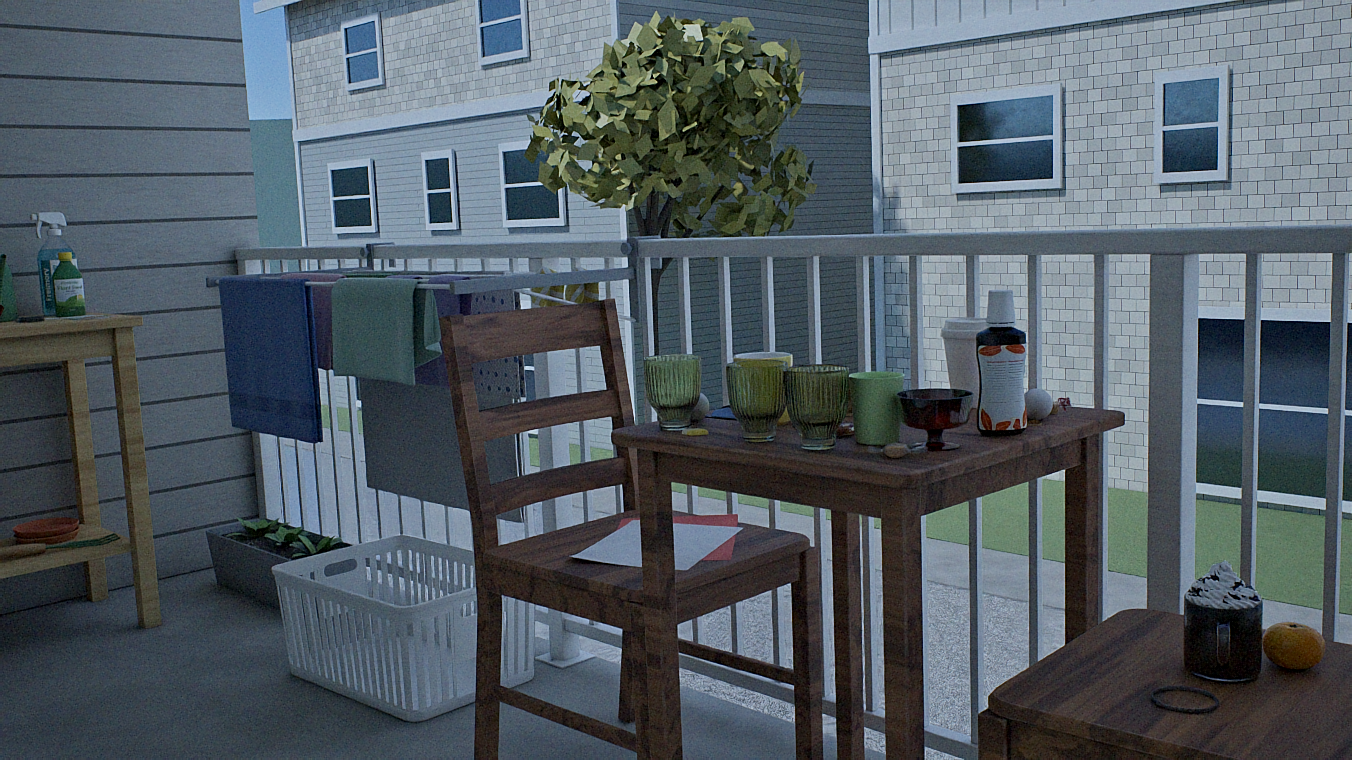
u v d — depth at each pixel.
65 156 3.486
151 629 3.279
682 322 2.511
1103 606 1.933
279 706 2.713
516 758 2.401
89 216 3.540
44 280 3.345
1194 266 1.784
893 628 1.515
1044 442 1.633
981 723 1.460
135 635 3.235
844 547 2.110
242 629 3.248
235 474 3.885
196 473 3.801
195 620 3.340
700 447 1.671
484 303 2.597
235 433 3.877
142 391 3.674
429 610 2.572
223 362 3.835
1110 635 1.644
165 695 2.805
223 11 3.763
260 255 3.715
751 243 2.328
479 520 2.201
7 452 3.434
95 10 3.514
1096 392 1.896
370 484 3.228
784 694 2.423
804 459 1.546
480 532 2.204
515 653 2.865
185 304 3.743
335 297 2.561
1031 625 2.024
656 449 1.734
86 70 3.508
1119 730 1.352
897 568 1.500
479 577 2.222
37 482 3.492
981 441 1.608
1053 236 1.893
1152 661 1.546
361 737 2.530
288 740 2.530
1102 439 1.898
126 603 3.520
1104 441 1.900
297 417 2.762
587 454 2.786
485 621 2.226
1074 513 1.799
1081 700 1.436
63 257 3.283
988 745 1.457
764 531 2.250
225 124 3.790
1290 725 1.345
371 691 2.770
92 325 3.121
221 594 3.570
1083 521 1.790
